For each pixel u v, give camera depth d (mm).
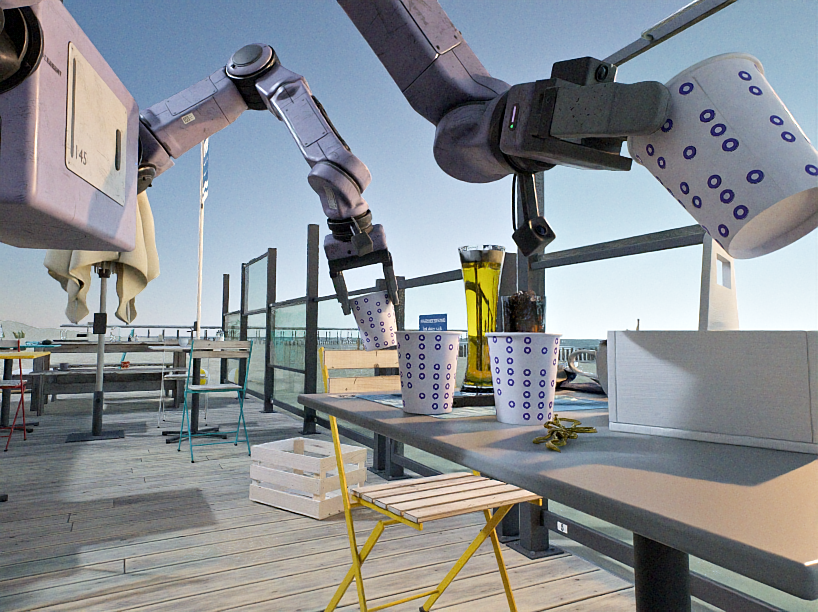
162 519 2561
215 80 989
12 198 571
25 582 1937
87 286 4536
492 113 448
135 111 890
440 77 471
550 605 1761
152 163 977
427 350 617
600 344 760
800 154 282
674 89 316
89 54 712
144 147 955
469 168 517
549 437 474
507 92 447
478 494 1291
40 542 2300
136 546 2240
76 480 3261
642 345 517
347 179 794
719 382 478
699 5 1633
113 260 4613
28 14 582
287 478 2666
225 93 974
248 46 989
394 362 1567
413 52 472
